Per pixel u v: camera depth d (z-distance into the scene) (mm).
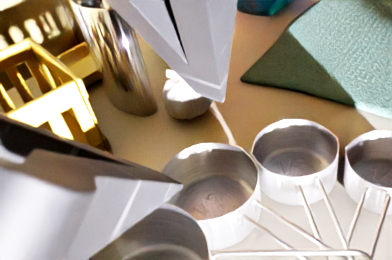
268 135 299
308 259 201
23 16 531
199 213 281
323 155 298
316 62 401
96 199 63
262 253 196
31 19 541
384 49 396
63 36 584
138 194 80
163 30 97
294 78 383
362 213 258
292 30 459
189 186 303
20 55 385
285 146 312
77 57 506
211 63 96
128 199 76
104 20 327
